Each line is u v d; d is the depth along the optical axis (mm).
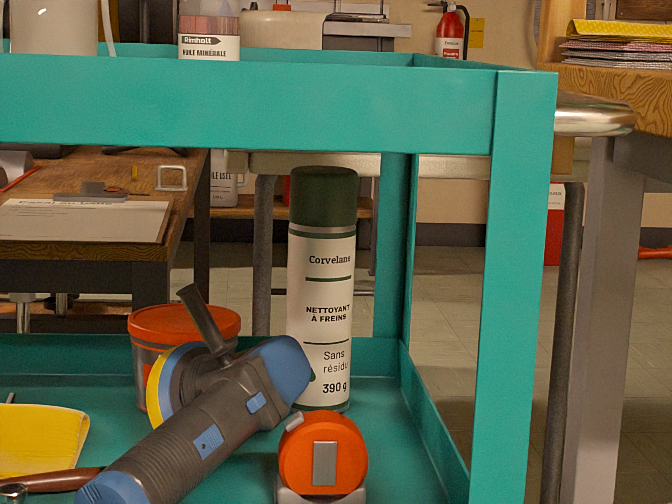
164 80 566
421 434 953
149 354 954
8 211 1315
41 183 1576
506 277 602
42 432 885
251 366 788
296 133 578
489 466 626
